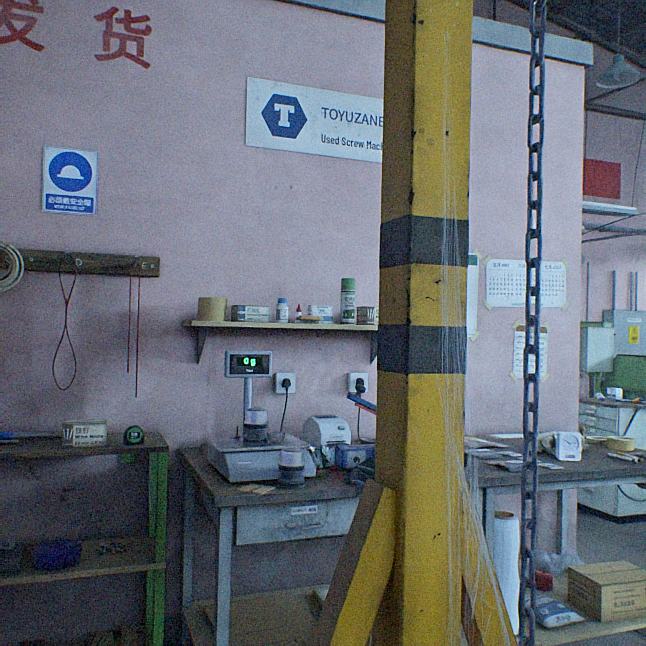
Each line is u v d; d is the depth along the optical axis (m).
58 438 2.399
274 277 2.787
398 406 0.814
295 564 2.812
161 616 2.288
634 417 4.574
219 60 2.708
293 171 2.822
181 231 2.646
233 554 2.714
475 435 3.133
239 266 2.732
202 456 2.469
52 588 2.461
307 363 2.839
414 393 0.801
